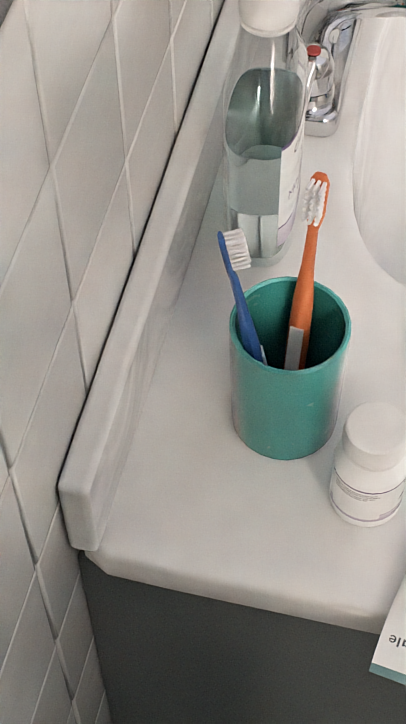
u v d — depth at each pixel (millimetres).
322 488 845
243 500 841
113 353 811
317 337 844
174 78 880
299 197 987
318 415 817
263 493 844
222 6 1004
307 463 856
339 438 866
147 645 950
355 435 767
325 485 846
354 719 971
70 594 861
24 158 592
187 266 943
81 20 640
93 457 769
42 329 675
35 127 600
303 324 816
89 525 790
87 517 781
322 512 835
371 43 1083
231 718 1033
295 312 811
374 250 1115
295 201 923
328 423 838
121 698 1057
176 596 867
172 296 906
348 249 958
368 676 899
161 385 893
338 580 808
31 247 629
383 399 883
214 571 813
